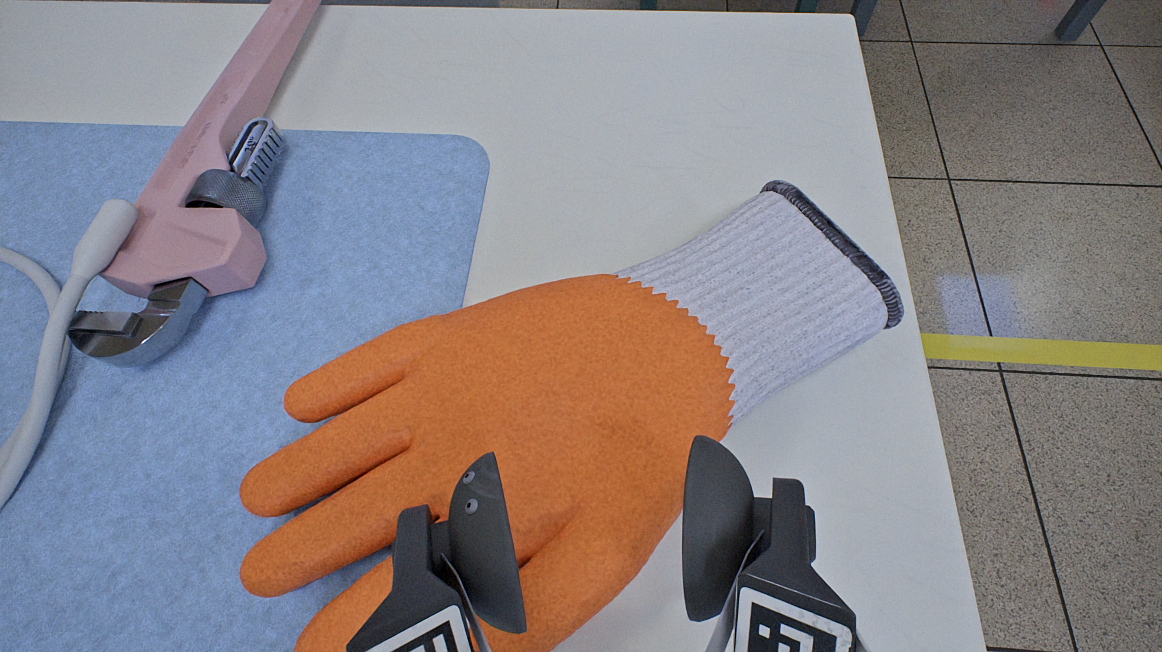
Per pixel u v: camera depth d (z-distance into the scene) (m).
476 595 0.121
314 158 0.306
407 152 0.306
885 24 1.485
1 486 0.223
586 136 0.310
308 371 0.249
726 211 0.285
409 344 0.221
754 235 0.228
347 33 0.356
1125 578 0.884
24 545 0.220
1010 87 1.368
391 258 0.275
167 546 0.218
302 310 0.263
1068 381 1.031
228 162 0.277
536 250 0.277
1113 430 0.988
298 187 0.297
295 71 0.342
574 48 0.343
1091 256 1.148
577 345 0.215
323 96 0.331
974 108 1.341
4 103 0.337
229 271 0.248
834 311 0.212
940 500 0.219
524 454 0.203
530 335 0.218
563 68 0.336
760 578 0.100
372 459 0.209
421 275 0.270
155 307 0.245
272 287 0.270
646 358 0.211
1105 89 1.355
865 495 0.221
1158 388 1.020
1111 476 0.953
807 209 0.229
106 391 0.248
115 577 0.213
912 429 0.232
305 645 0.183
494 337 0.219
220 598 0.209
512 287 0.268
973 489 0.951
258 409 0.242
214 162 0.275
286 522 0.220
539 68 0.336
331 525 0.197
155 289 0.247
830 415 0.236
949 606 0.203
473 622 0.111
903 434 0.231
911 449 0.228
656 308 0.218
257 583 0.192
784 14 0.351
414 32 0.355
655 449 0.197
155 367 0.252
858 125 0.308
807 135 0.306
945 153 1.282
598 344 0.214
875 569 0.209
